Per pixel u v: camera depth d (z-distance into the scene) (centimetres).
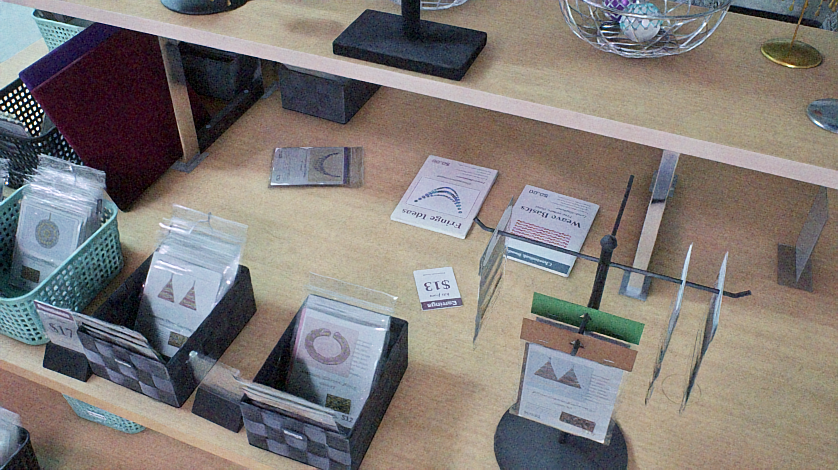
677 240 134.1
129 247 131.4
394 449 102.8
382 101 166.3
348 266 128.5
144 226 135.5
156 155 145.0
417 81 111.1
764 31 122.6
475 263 129.4
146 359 101.7
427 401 108.6
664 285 126.0
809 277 127.6
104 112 137.1
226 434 104.2
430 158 150.0
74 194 119.1
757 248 132.8
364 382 103.2
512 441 102.5
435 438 104.1
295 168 147.1
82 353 110.4
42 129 148.8
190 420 105.8
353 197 142.0
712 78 111.4
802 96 108.1
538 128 159.2
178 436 105.7
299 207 139.7
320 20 123.5
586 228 135.2
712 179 147.1
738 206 141.2
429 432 104.8
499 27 122.3
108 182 135.7
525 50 116.8
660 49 115.3
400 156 151.5
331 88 154.5
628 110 104.8
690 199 142.6
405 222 136.6
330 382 104.5
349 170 148.0
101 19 127.4
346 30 116.3
